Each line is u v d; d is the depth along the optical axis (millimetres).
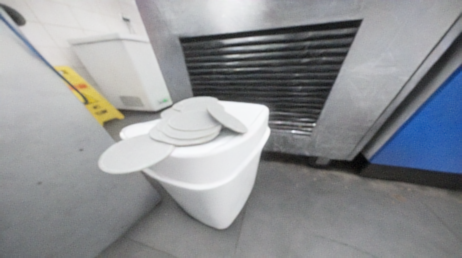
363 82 375
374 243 399
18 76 209
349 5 294
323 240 411
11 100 210
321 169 673
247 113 353
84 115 284
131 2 1730
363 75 365
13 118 216
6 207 238
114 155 194
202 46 413
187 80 491
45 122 244
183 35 399
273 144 606
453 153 425
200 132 220
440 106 357
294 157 763
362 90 388
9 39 194
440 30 284
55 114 251
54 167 272
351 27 312
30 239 275
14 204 244
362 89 387
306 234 427
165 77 526
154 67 1408
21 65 208
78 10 1308
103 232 396
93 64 1309
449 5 262
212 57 420
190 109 317
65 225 316
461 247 383
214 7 353
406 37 302
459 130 381
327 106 425
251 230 444
